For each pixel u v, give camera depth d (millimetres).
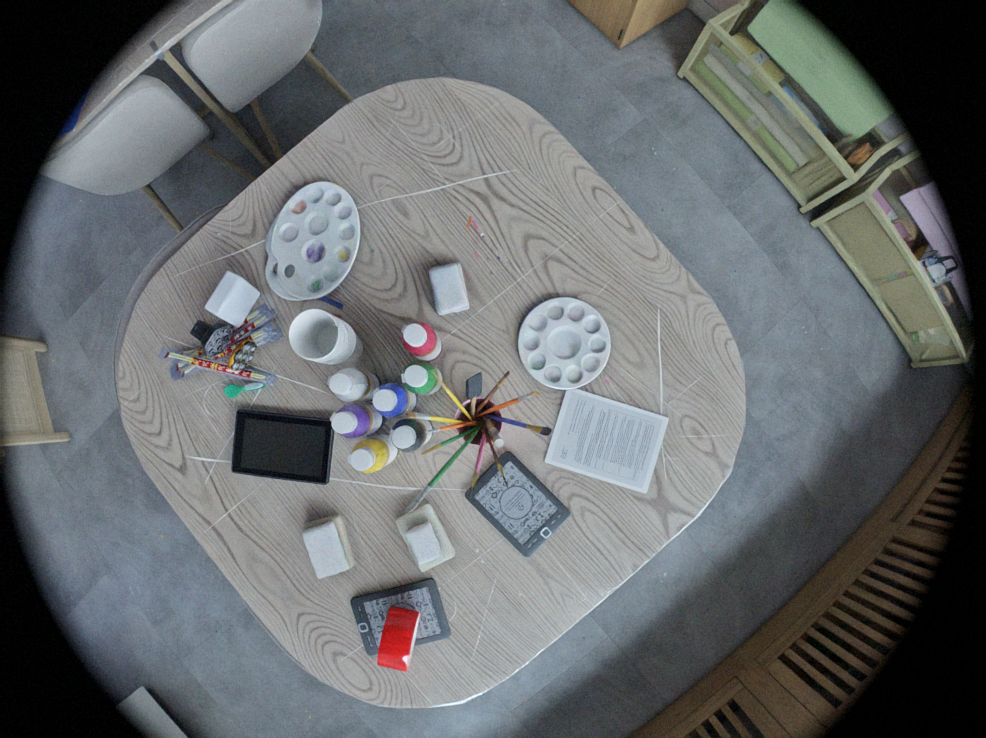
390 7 1600
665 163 1563
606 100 1576
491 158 797
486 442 685
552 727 1471
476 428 709
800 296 1538
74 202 1573
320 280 776
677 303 783
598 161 1564
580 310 781
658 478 769
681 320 782
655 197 1557
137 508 1514
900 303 1408
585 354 771
